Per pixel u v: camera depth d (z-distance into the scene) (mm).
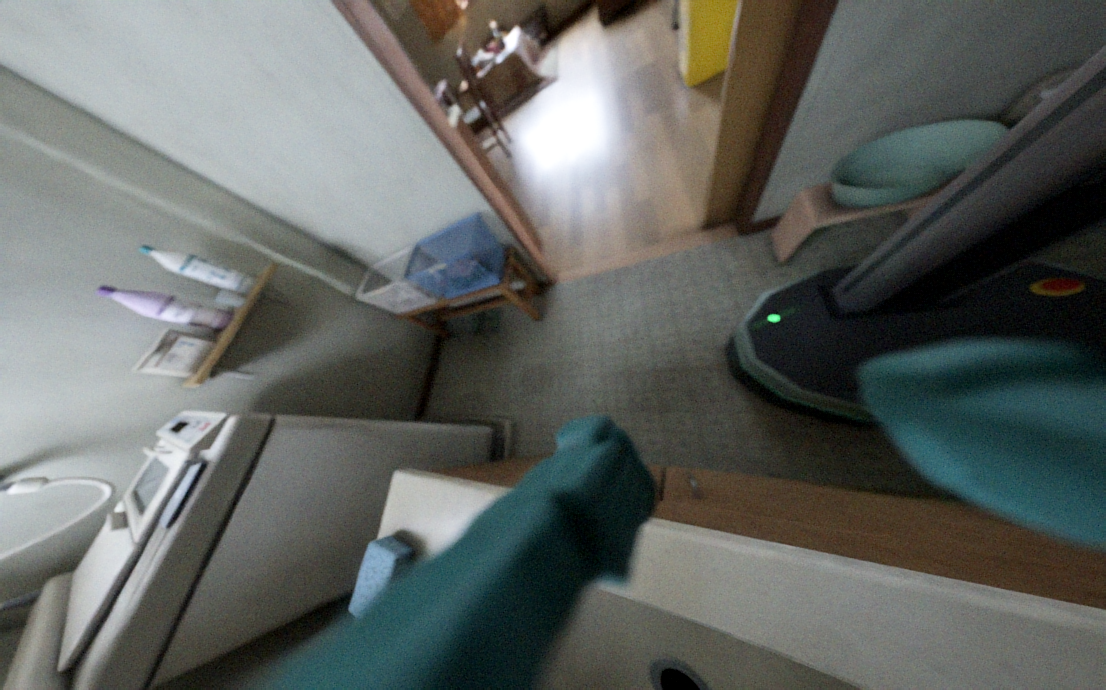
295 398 1024
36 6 527
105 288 640
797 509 343
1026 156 275
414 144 750
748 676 245
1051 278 460
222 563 435
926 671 140
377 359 1351
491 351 1482
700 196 1186
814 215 738
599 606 321
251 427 489
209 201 896
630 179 1469
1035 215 312
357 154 787
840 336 571
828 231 873
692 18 1271
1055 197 290
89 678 330
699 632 271
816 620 164
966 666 136
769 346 629
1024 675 128
